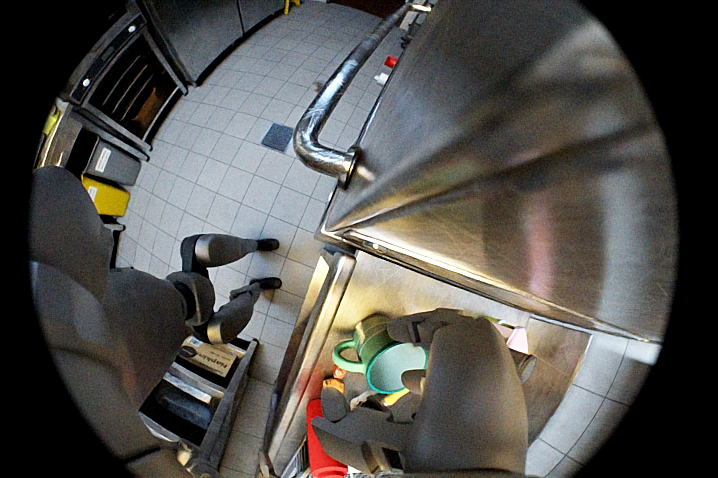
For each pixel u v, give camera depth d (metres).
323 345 0.270
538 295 0.107
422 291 0.332
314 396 0.280
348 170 0.154
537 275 0.061
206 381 0.497
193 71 0.733
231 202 1.029
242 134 1.043
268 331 1.056
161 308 0.194
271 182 1.090
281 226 1.100
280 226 1.099
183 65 0.619
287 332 1.084
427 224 0.065
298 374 0.256
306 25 1.143
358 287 0.305
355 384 0.298
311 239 1.139
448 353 0.060
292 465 0.225
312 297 0.975
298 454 0.236
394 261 0.320
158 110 0.726
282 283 1.091
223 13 0.530
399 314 0.320
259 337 1.040
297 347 0.943
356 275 0.305
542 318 0.398
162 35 0.304
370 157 0.094
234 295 0.671
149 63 0.422
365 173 0.087
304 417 0.272
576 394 0.149
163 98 0.728
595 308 0.057
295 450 0.258
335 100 0.179
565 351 0.257
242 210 1.045
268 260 1.076
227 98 1.005
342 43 1.222
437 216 0.054
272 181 1.091
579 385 0.157
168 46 0.410
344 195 0.154
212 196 0.997
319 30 1.173
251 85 1.047
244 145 1.048
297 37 1.125
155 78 0.681
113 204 0.638
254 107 1.059
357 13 1.280
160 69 0.535
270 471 0.126
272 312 1.069
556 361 0.269
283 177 1.107
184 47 0.506
